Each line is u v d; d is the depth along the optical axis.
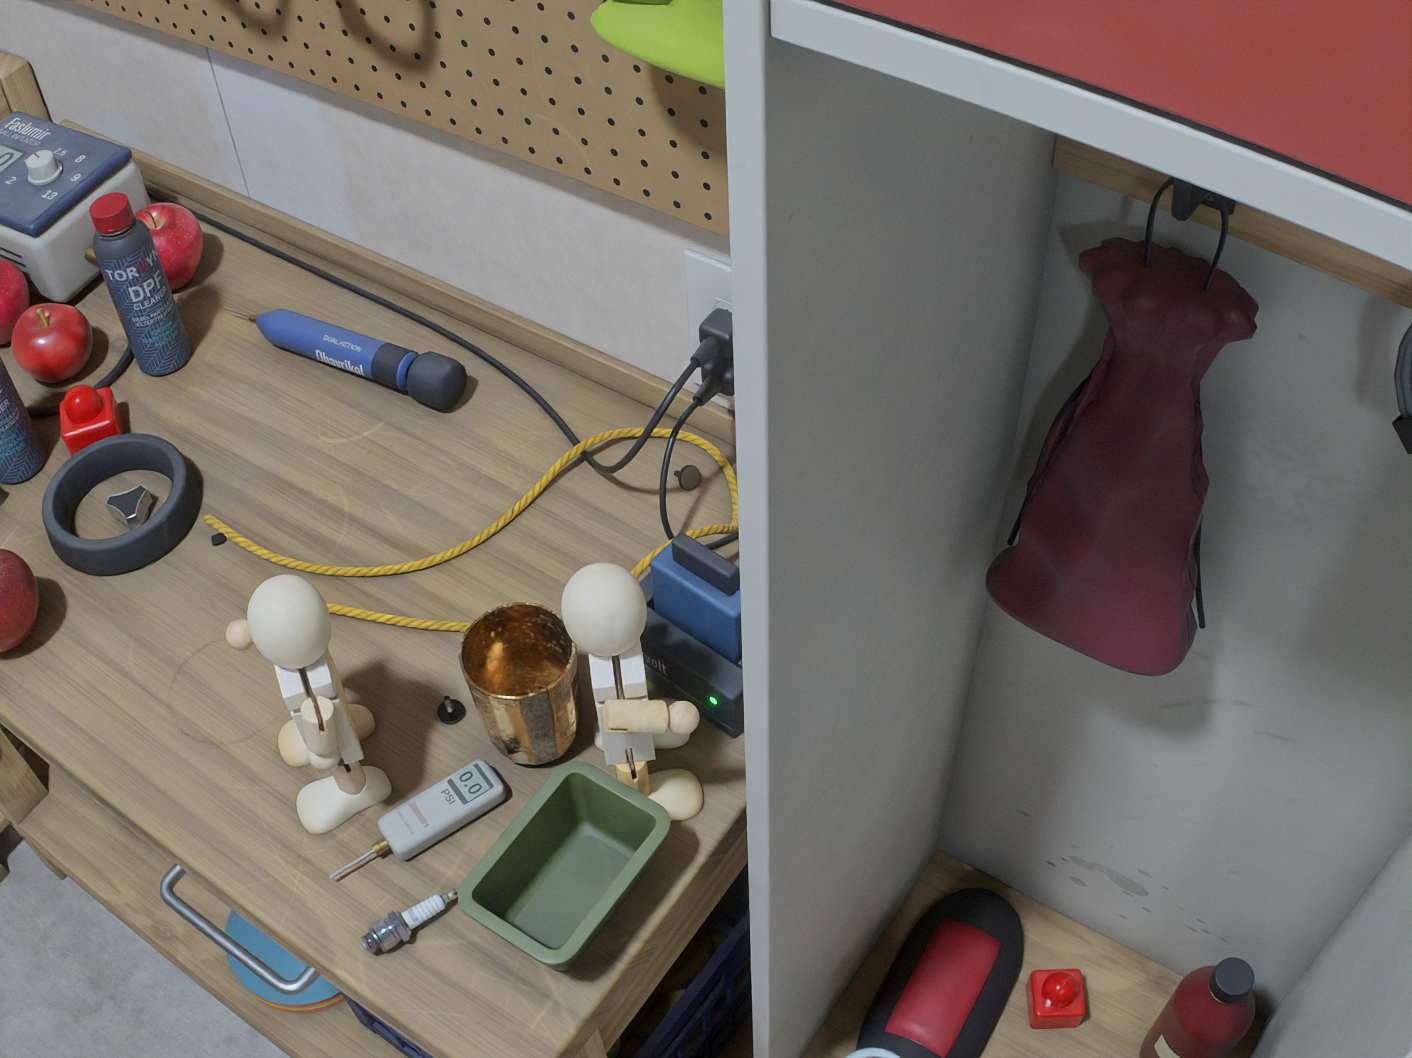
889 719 0.995
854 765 0.964
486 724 0.940
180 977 1.809
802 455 0.637
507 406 1.195
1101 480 0.827
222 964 1.656
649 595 1.004
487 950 0.891
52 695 1.021
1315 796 1.032
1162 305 0.722
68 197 1.244
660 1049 1.360
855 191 0.566
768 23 0.450
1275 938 1.187
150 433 1.190
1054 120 0.414
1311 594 0.902
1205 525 0.918
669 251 1.061
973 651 1.147
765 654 0.713
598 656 0.857
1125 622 0.908
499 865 0.877
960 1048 1.259
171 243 1.257
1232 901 1.187
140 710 1.011
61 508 1.110
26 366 1.198
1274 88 0.363
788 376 0.586
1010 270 0.796
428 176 1.166
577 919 0.900
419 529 1.113
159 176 1.404
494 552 1.097
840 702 0.865
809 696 0.803
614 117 0.962
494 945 0.893
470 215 1.170
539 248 1.147
